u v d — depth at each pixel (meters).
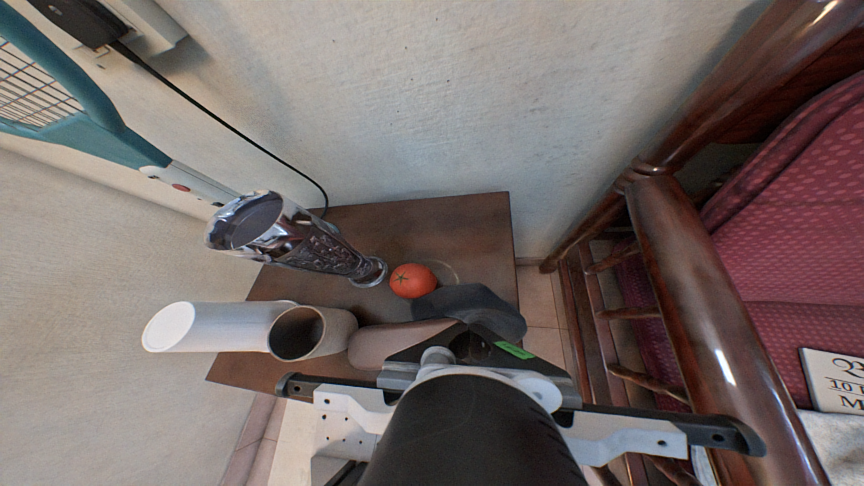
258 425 0.800
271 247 0.171
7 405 0.390
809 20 0.133
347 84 0.241
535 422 0.057
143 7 0.178
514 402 0.062
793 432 0.157
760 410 0.165
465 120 0.274
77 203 0.461
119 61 0.210
